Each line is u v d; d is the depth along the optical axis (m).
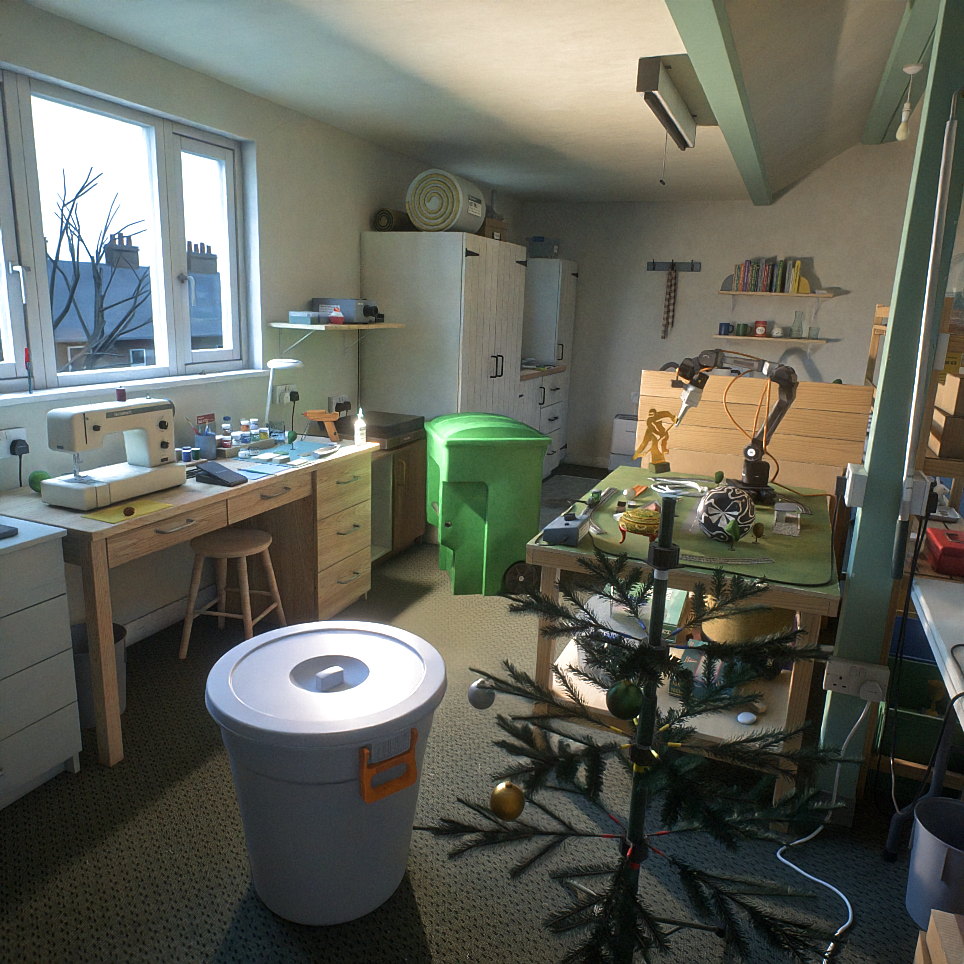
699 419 3.351
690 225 5.842
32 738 1.991
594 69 2.682
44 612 1.976
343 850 1.591
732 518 2.128
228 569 3.224
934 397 1.908
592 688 2.278
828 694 2.065
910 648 2.819
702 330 5.966
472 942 1.644
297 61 2.726
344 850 1.592
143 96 2.692
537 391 5.399
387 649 1.829
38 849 1.864
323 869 1.598
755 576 1.883
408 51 2.567
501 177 5.090
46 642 1.993
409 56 2.619
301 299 3.688
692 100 3.029
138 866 1.822
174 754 2.266
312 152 3.623
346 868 1.612
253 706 1.551
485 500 3.489
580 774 2.247
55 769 2.141
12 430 2.356
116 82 2.583
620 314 6.190
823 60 3.096
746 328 5.715
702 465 3.319
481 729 2.463
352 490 3.206
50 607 1.991
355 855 1.608
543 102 3.149
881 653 2.083
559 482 5.905
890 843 1.932
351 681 1.734
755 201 5.417
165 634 3.049
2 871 1.790
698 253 5.861
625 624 2.649
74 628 2.488
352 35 2.431
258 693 1.605
